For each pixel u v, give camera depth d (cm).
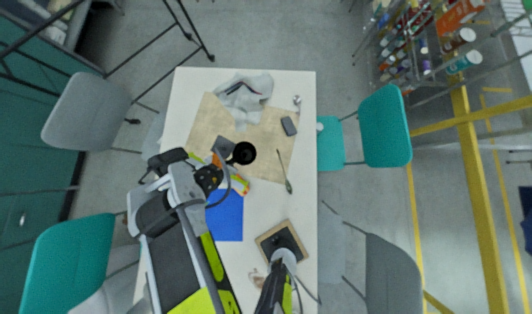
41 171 104.7
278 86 64.0
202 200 17.4
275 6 165.0
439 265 114.6
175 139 59.9
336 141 88.7
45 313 44.9
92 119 63.5
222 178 29.4
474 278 112.4
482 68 147.8
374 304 54.8
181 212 13.6
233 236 52.6
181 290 12.3
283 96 63.1
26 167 97.7
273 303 21.2
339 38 156.0
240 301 48.9
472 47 57.3
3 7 108.8
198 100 63.1
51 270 46.7
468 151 79.6
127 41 158.1
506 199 123.2
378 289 54.0
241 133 59.9
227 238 52.5
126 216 124.0
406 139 50.0
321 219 80.5
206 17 163.0
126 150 80.9
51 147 109.4
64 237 49.9
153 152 88.6
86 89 59.4
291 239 50.0
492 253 68.2
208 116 61.5
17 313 94.2
